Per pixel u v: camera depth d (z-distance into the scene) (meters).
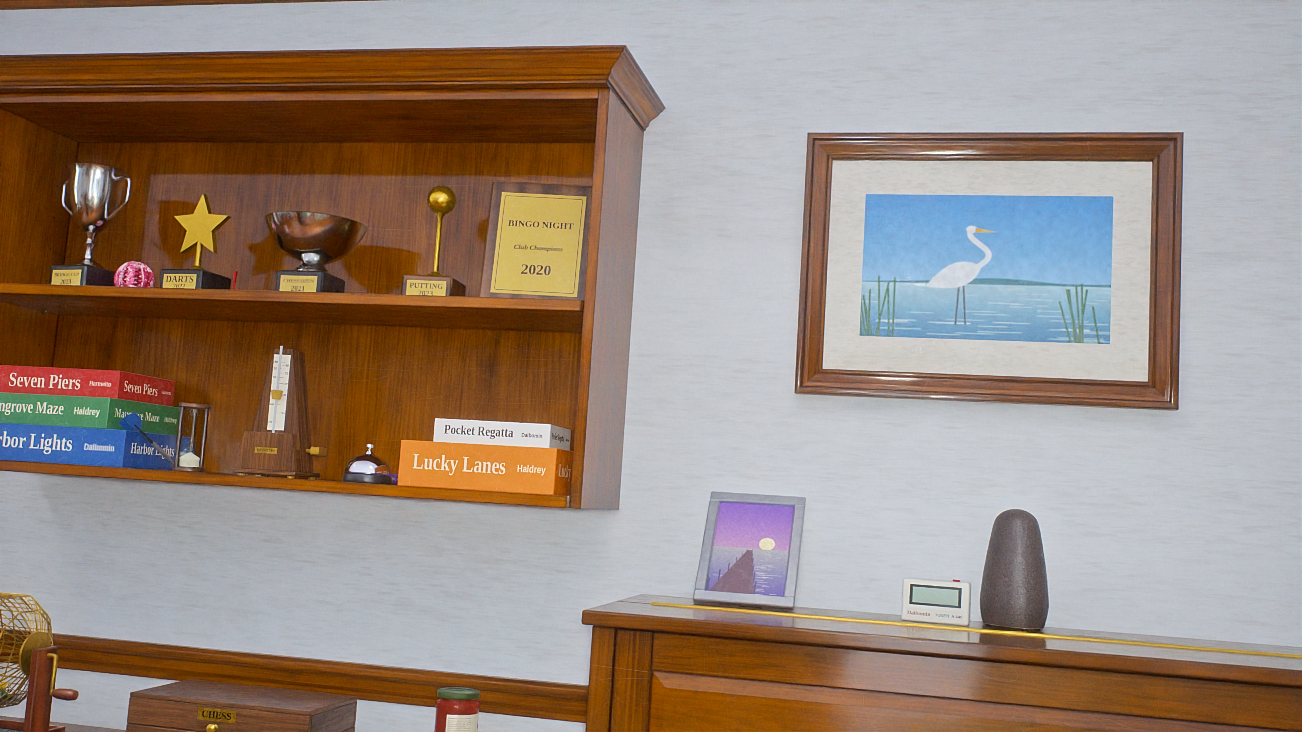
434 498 2.027
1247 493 2.030
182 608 2.401
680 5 2.335
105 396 2.227
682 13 2.332
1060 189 2.126
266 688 2.243
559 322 2.169
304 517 2.370
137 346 2.478
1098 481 2.080
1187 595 2.030
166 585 2.413
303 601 2.350
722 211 2.270
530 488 2.016
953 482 2.128
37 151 2.448
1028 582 1.946
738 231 2.260
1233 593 2.016
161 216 2.501
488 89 2.112
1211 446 2.050
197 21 2.549
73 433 2.202
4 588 2.487
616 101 2.112
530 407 2.292
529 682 2.222
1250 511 2.026
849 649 1.755
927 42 2.228
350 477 2.113
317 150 2.446
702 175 2.286
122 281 2.319
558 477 2.027
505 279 2.173
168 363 2.459
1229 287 2.073
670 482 2.231
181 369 2.451
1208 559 2.030
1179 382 2.072
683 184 2.292
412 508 2.327
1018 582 1.947
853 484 2.163
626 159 2.195
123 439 2.183
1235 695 1.644
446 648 2.281
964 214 2.154
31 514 2.494
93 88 2.254
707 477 2.218
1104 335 2.083
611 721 1.812
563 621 2.241
